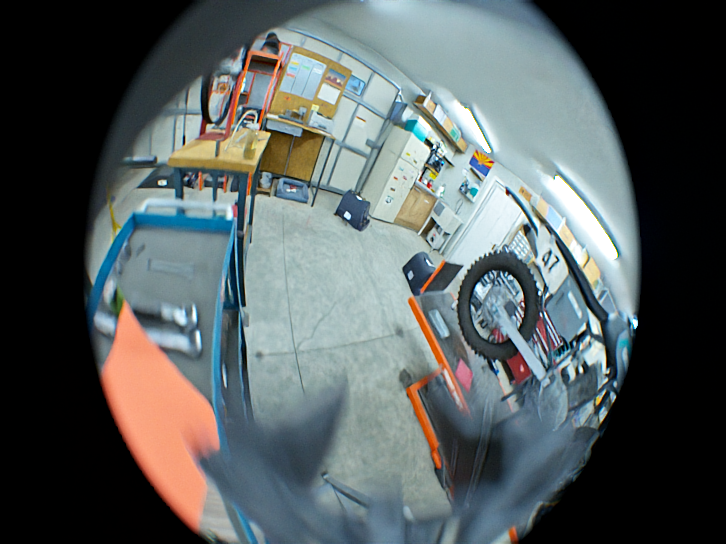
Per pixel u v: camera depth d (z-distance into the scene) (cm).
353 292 171.3
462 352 106.6
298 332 116.7
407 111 254.2
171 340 15.3
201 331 22.1
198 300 24.9
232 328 53.6
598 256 66.7
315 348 115.3
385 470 72.5
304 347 111.6
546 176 123.3
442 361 93.7
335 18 102.1
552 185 120.8
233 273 49.5
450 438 5.5
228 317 55.2
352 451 76.5
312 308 136.5
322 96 186.1
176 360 15.5
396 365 136.5
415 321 186.3
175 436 7.7
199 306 24.4
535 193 193.0
